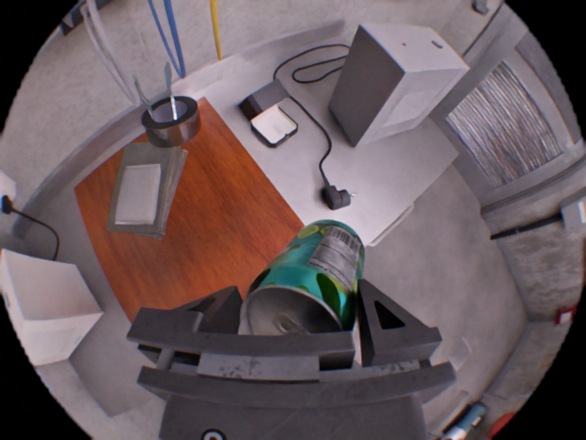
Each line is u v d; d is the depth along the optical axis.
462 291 1.388
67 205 0.402
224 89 0.521
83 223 0.399
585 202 0.501
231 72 0.527
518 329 1.352
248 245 0.430
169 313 0.081
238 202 0.449
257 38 0.494
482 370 1.235
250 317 0.127
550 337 0.900
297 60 0.573
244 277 0.415
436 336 0.083
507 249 1.441
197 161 0.461
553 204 0.890
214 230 0.430
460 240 1.487
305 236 0.166
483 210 1.542
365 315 0.104
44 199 0.369
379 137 0.510
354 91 0.417
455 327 1.315
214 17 0.145
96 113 0.364
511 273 1.480
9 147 0.189
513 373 1.067
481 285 1.417
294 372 0.062
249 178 0.464
